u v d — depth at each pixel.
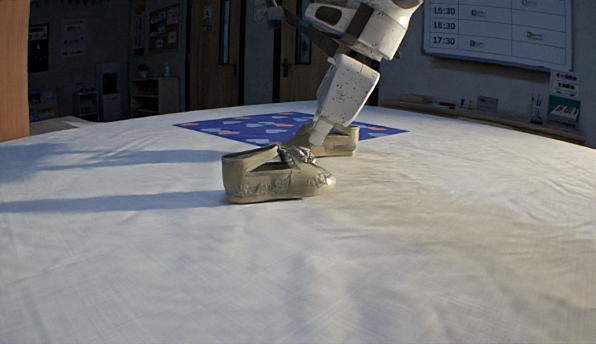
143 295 0.190
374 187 0.391
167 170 0.431
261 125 0.759
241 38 3.535
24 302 0.162
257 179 0.329
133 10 5.036
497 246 0.256
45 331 0.144
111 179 0.390
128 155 0.500
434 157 0.541
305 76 3.137
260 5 3.291
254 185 0.329
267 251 0.250
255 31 3.406
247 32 3.480
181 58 4.320
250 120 0.825
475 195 0.373
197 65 4.128
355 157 0.519
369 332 0.170
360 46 0.444
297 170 0.342
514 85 2.012
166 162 0.466
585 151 0.718
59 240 0.240
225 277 0.216
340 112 0.404
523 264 0.226
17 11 0.588
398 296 0.200
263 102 3.529
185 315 0.177
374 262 0.238
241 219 0.301
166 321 0.171
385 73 2.633
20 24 0.605
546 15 1.719
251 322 0.176
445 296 0.197
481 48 2.093
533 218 0.308
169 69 4.550
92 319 0.162
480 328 0.165
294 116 0.907
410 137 0.697
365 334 0.168
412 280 0.216
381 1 0.407
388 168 0.468
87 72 4.855
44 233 0.248
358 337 0.166
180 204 0.327
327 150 0.507
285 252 0.250
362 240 0.270
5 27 0.577
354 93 0.399
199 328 0.168
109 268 0.213
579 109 1.590
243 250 0.250
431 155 0.553
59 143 0.586
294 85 3.239
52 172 0.409
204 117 0.873
